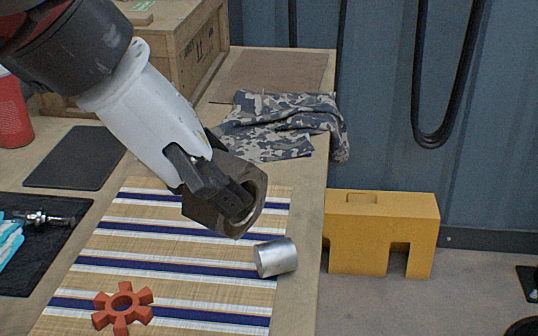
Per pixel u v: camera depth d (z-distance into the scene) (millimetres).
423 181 1983
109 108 408
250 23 1755
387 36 1717
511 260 2046
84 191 914
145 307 666
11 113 1003
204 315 678
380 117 1870
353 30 1709
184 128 434
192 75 1190
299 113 1099
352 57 1757
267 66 1354
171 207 869
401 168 1954
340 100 1843
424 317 1820
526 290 1902
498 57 1704
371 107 1854
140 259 767
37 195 900
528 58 1693
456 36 1687
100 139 1056
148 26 1022
